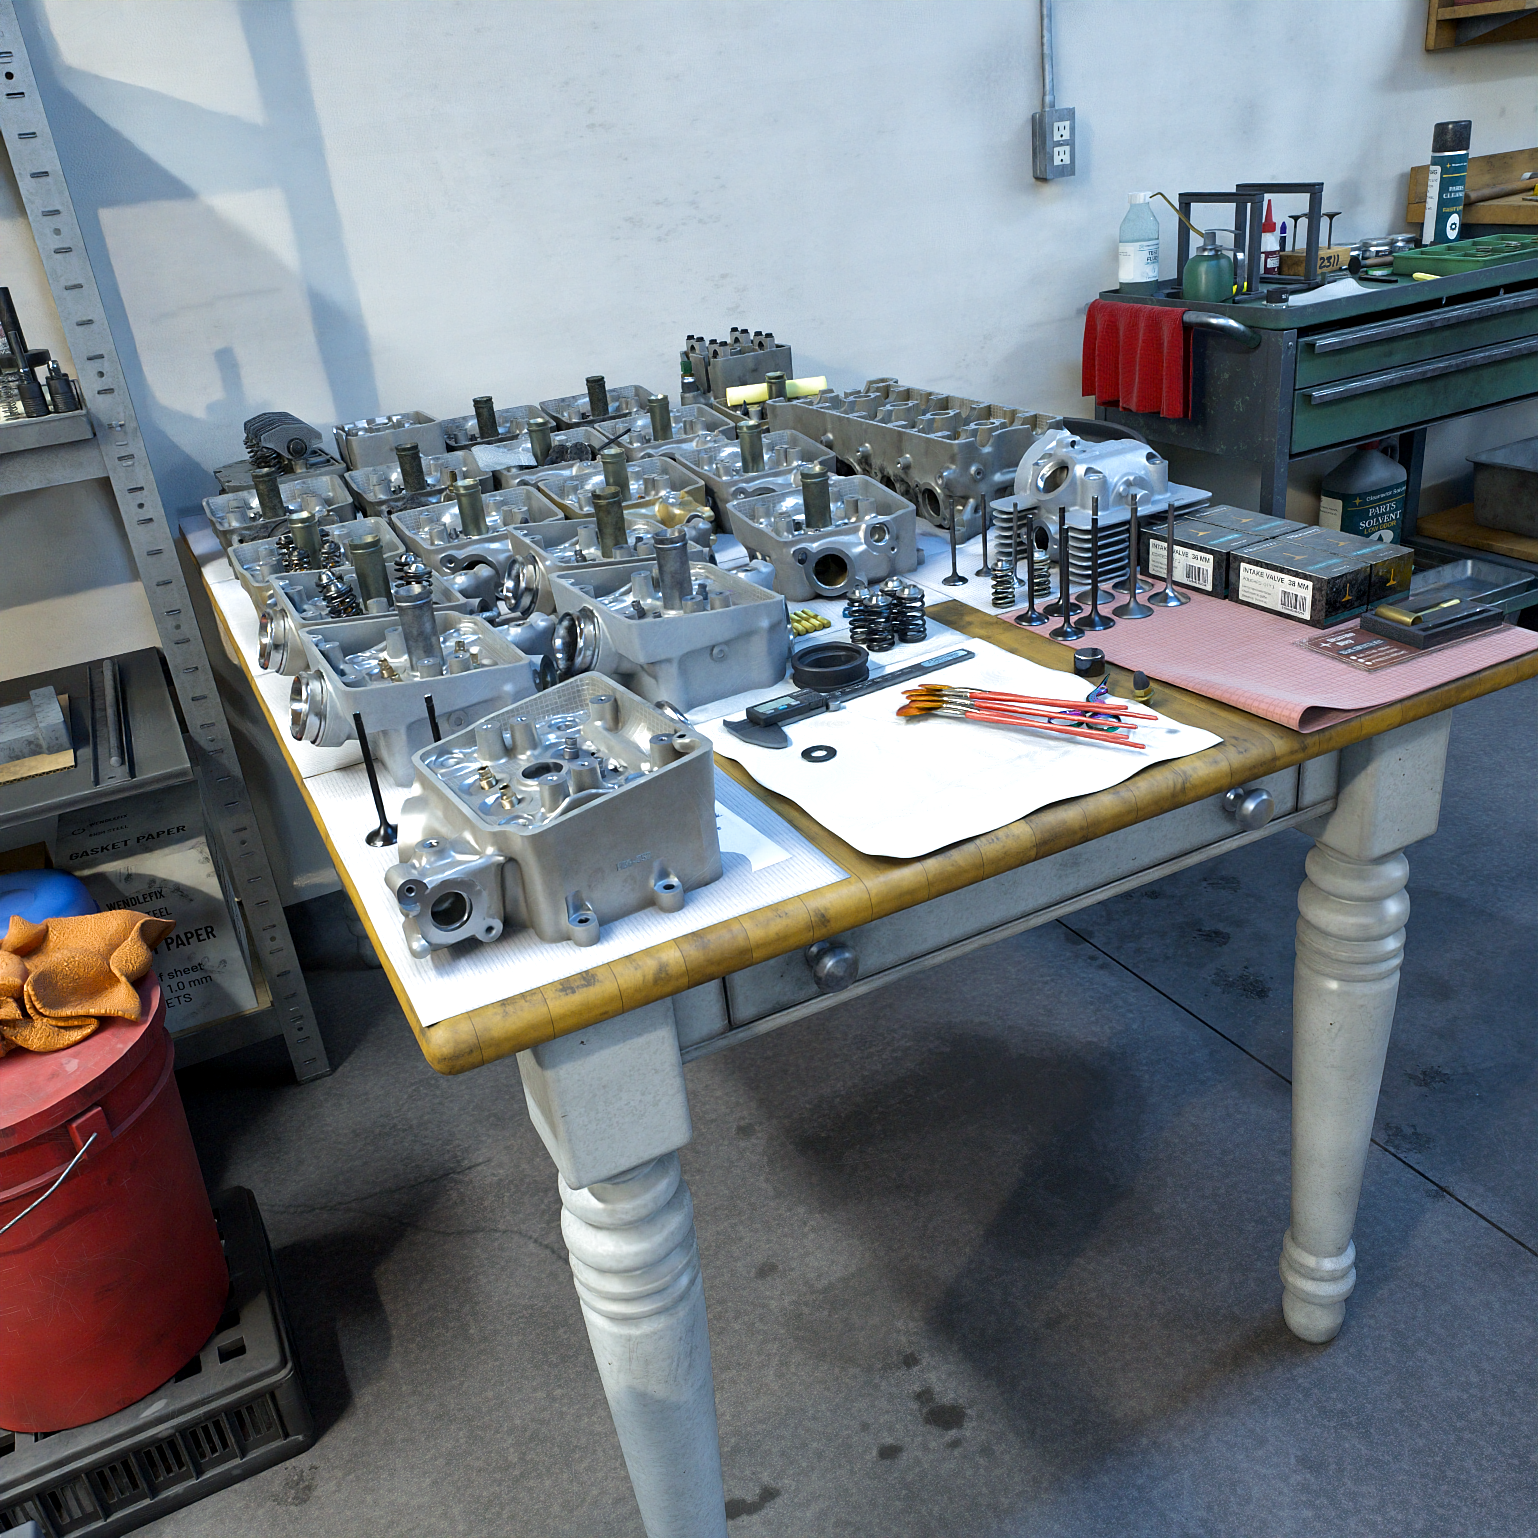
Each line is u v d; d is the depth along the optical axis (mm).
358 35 1868
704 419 1840
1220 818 1064
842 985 903
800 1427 1380
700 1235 1632
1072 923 2157
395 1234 1684
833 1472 1331
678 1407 975
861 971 949
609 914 831
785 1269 1571
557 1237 1652
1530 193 2753
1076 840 912
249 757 2142
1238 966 2011
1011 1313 1482
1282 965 2002
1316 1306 1378
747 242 2220
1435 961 1975
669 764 823
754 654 1136
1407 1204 1566
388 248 1978
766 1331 1493
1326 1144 1278
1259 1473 1286
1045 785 940
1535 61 2860
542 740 931
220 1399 1349
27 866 1894
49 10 1706
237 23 1800
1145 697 1033
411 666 1079
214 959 1868
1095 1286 1504
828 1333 1482
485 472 1714
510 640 1150
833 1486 1317
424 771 884
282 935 1882
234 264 1896
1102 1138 1713
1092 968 2043
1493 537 2951
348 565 1390
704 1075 1905
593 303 2140
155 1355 1338
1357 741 1013
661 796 822
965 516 1465
